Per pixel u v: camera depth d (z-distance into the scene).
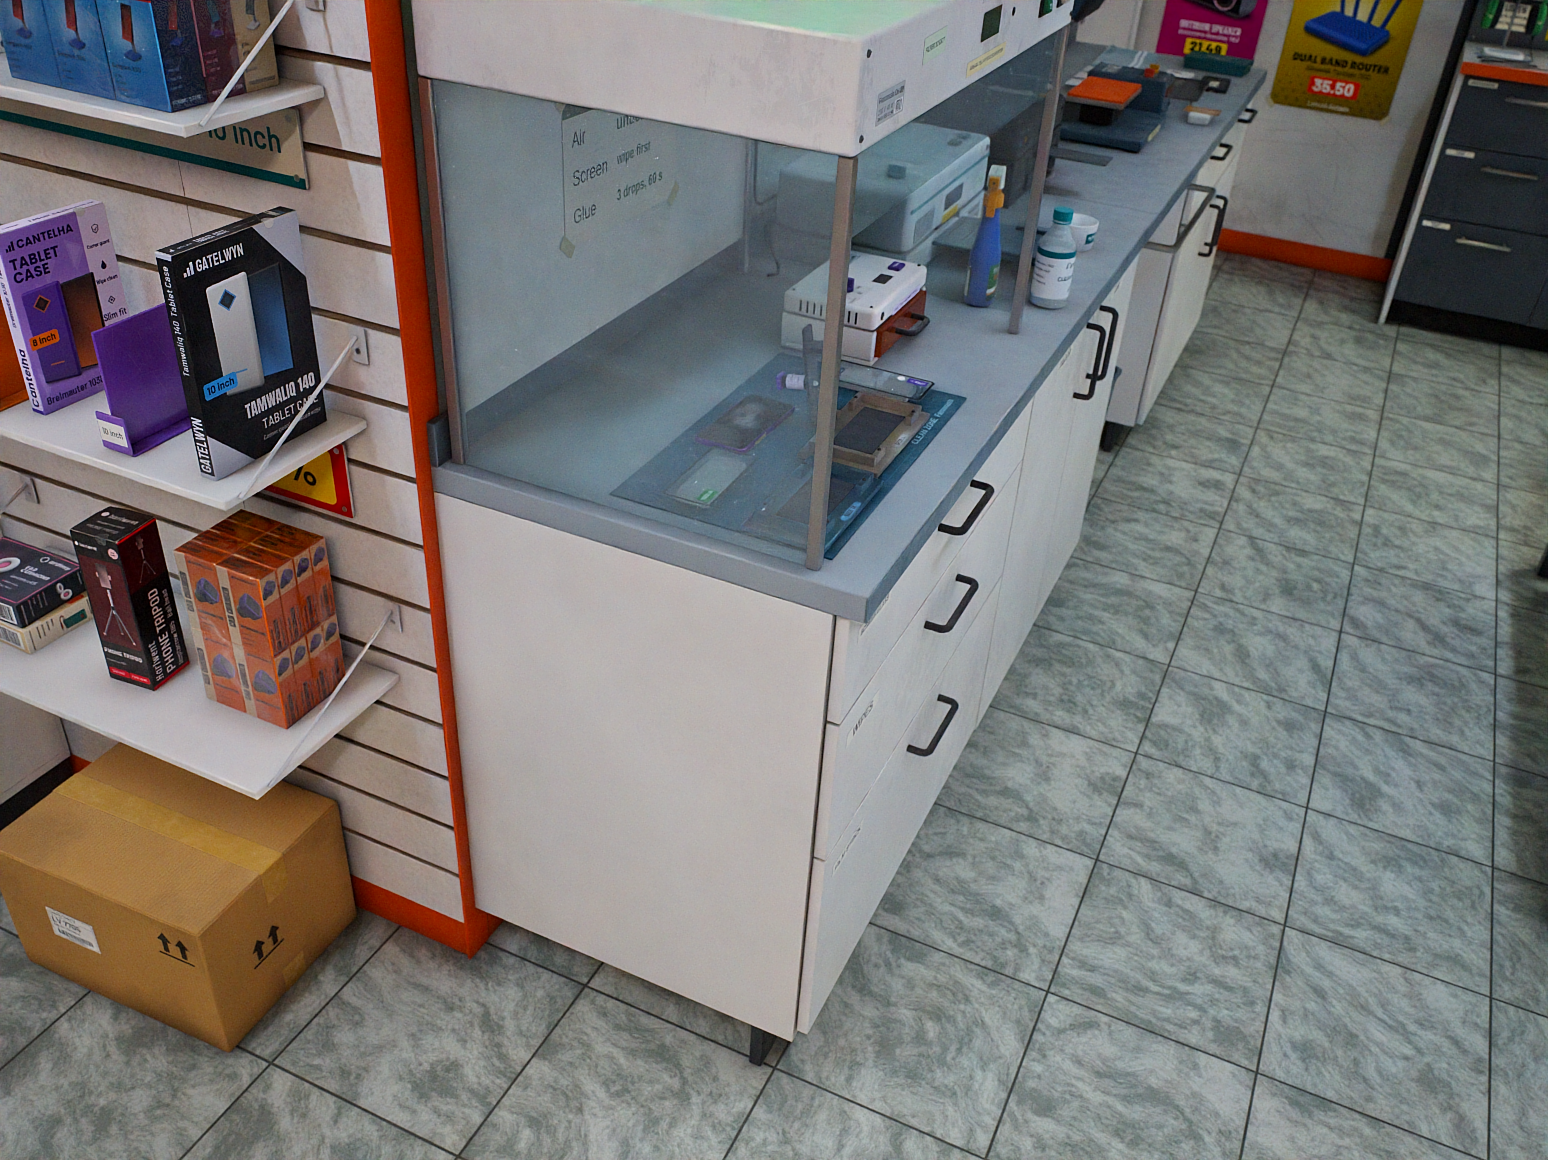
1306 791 2.624
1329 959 2.266
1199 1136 1.966
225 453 1.507
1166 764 2.667
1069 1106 1.996
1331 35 4.794
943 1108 1.980
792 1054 2.043
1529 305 4.517
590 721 1.787
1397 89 4.791
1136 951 2.256
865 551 1.571
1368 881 2.427
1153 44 5.059
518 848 1.995
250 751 1.725
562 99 1.369
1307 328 4.676
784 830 1.731
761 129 1.293
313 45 1.418
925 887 2.349
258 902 1.954
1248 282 5.031
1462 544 3.474
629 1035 2.054
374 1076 1.968
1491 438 4.019
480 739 1.906
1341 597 3.224
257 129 1.498
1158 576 3.254
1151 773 2.641
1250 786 2.626
